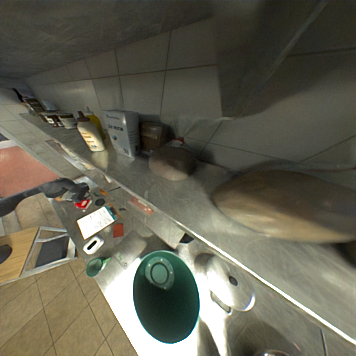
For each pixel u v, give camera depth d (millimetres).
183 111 297
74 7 152
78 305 962
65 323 886
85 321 895
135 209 647
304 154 209
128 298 536
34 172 2541
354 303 129
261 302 530
